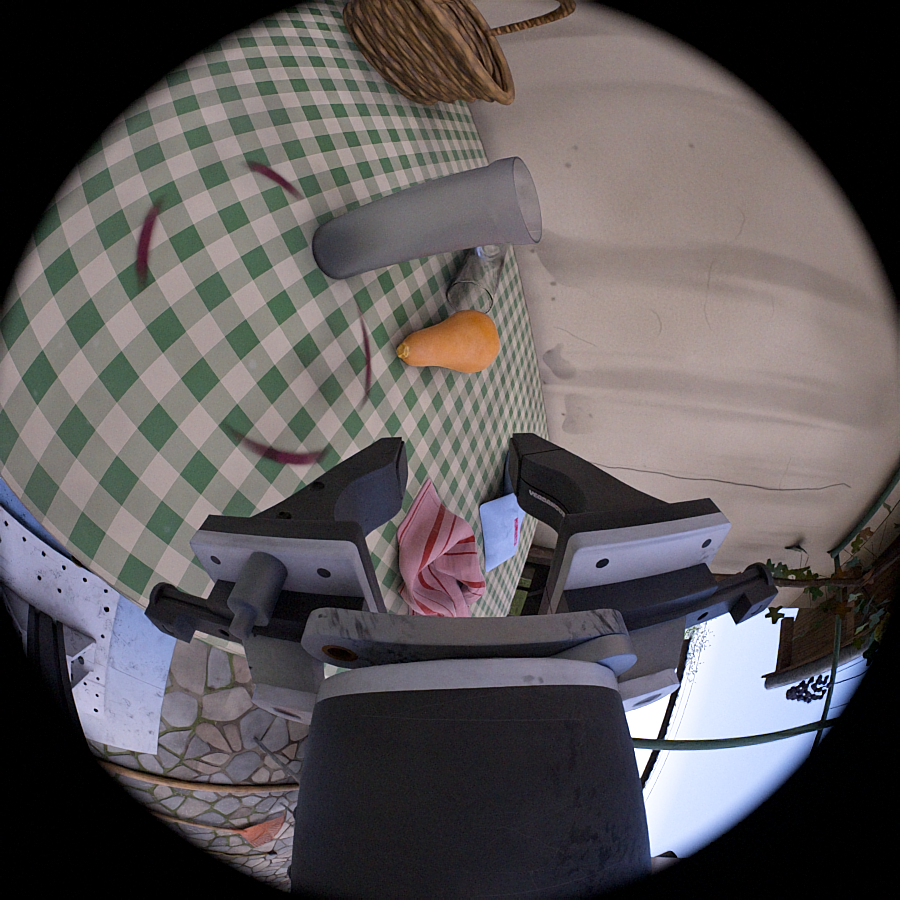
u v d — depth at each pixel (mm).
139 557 112
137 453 113
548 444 118
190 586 140
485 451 501
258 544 59
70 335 68
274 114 119
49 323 53
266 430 188
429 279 325
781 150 136
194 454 145
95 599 197
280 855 559
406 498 332
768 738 354
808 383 427
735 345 499
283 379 195
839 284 229
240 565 61
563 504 102
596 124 316
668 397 683
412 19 94
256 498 184
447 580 361
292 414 205
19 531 101
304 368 208
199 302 133
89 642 162
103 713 135
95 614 191
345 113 170
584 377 757
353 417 256
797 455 561
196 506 147
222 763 610
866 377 279
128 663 221
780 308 376
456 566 348
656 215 404
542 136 375
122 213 70
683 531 57
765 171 201
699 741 521
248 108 100
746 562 985
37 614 98
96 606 196
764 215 271
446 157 315
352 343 245
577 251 534
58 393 67
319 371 220
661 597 57
